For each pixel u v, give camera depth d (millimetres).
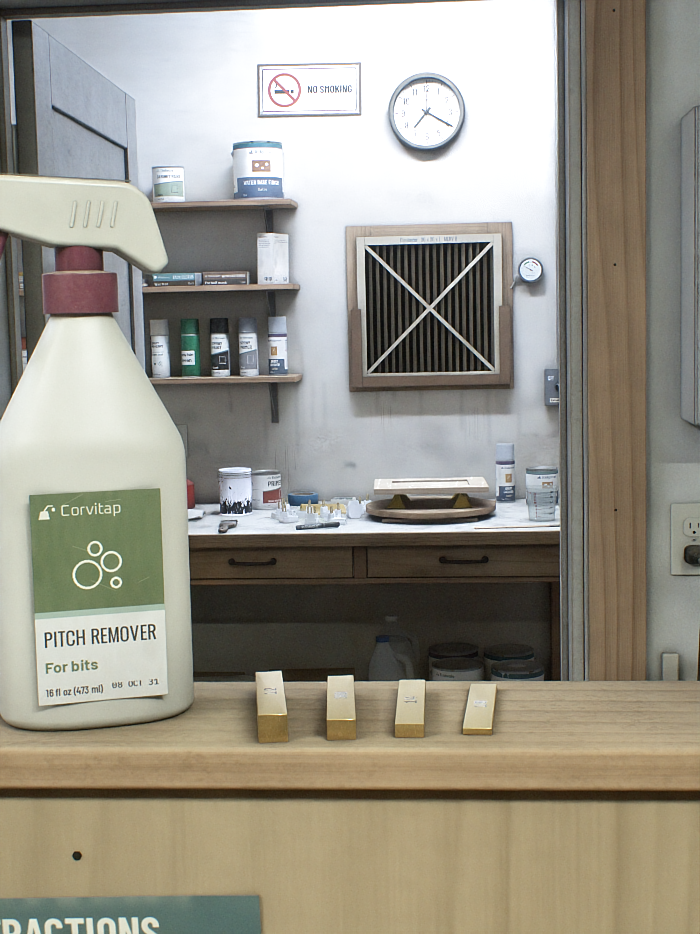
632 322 2229
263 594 5153
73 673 645
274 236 4871
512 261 4949
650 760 606
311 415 5071
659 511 2275
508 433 5024
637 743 614
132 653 652
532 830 621
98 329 651
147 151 5017
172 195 4878
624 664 2287
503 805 621
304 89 4948
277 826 630
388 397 5043
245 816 631
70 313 650
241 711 678
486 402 5019
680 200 2222
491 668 4601
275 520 4647
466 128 4924
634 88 2192
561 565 2378
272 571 4430
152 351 4964
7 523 643
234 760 620
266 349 5058
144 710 658
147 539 649
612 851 620
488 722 639
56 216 645
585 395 2265
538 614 5084
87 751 625
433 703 684
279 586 5145
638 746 610
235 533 4388
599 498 2262
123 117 3193
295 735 637
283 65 4945
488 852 624
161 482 653
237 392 5083
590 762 608
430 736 631
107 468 641
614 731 632
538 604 5080
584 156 2226
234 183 4871
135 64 4988
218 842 633
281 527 4490
